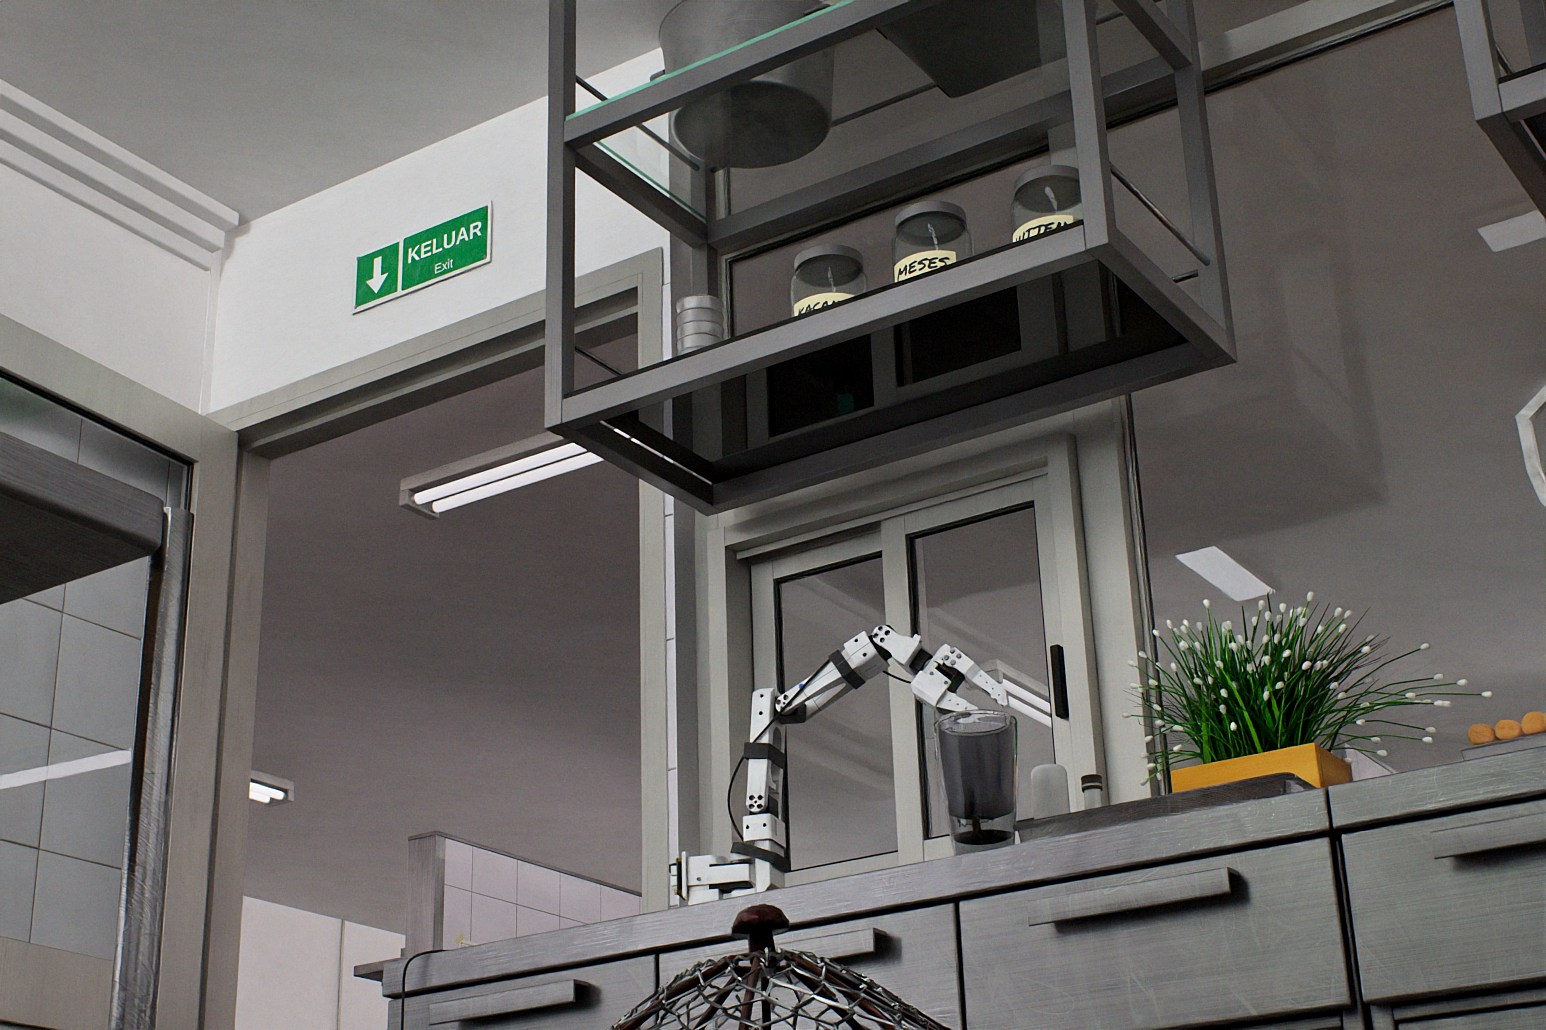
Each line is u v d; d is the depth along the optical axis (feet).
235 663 13.074
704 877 8.212
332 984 30.826
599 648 21.325
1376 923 6.330
